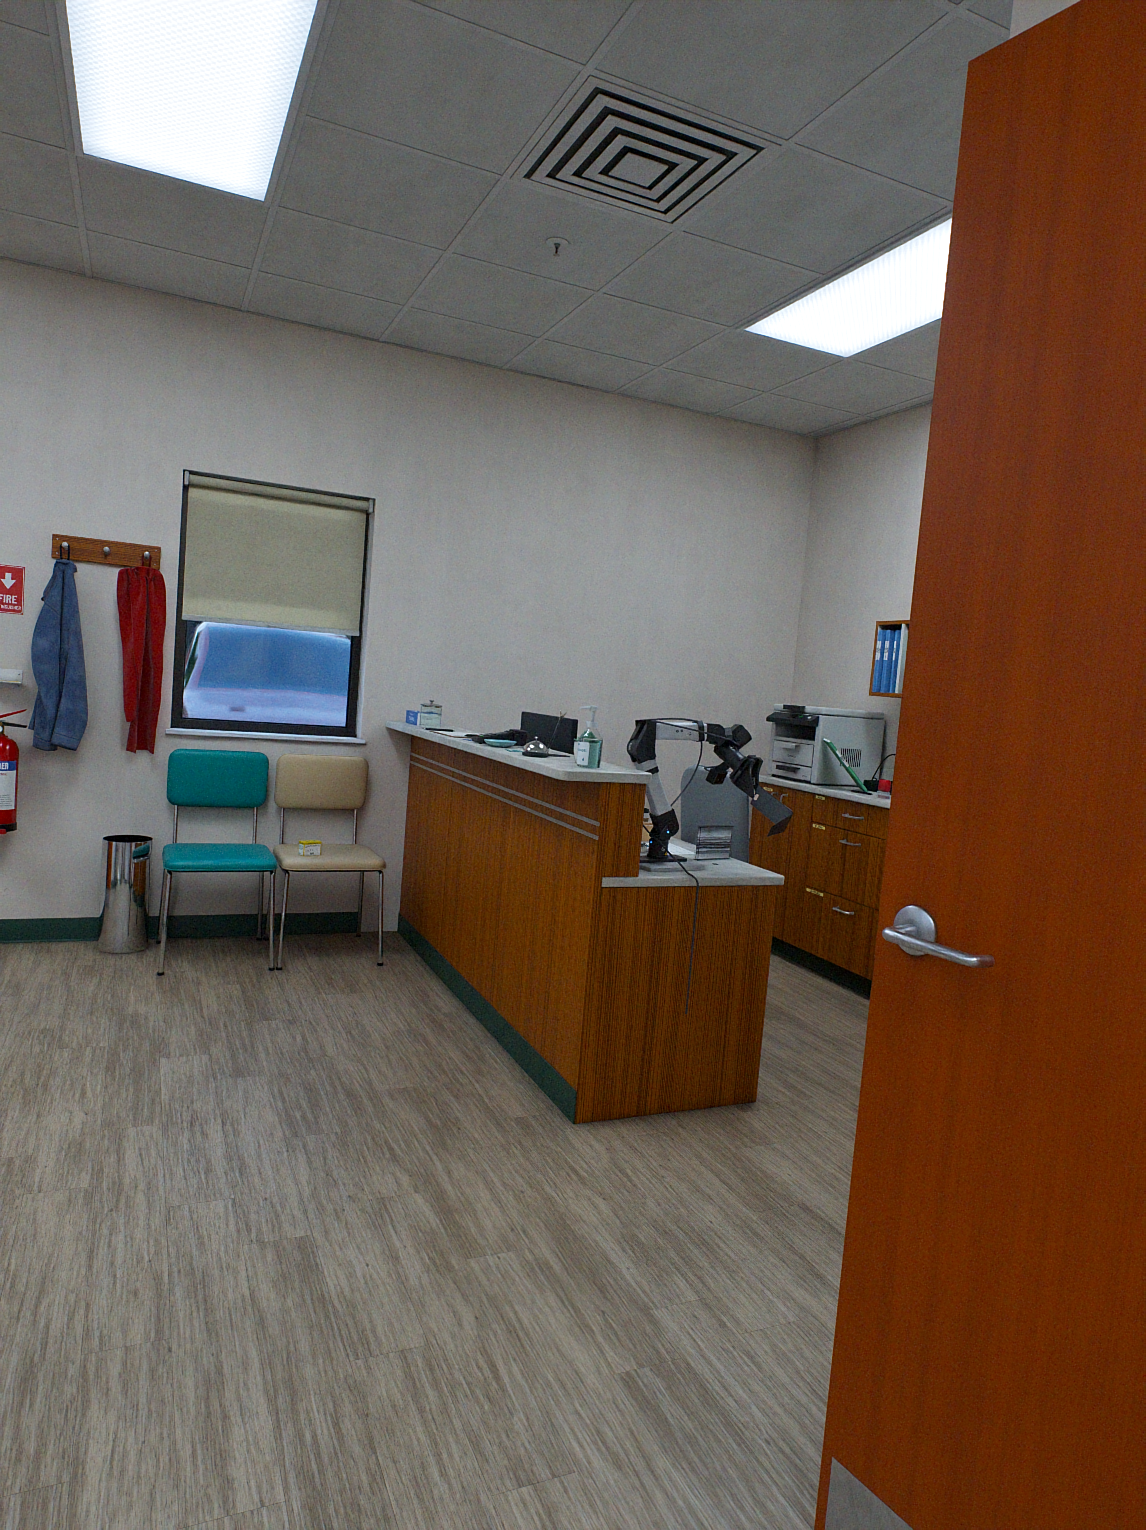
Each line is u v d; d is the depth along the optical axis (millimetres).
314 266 3746
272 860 4061
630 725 5275
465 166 2921
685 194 2983
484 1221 2312
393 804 4786
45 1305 1893
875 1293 1319
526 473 4894
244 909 4548
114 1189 2320
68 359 4040
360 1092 2963
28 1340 1795
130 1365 1752
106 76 2600
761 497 5467
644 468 5156
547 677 5050
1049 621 1140
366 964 4259
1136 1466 1036
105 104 2734
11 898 4152
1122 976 1061
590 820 2847
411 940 4587
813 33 2226
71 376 4050
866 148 2663
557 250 3369
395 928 4853
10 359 3957
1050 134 1155
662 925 2918
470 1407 1718
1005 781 1181
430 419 4672
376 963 4286
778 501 5515
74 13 2352
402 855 4831
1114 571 1080
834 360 4305
